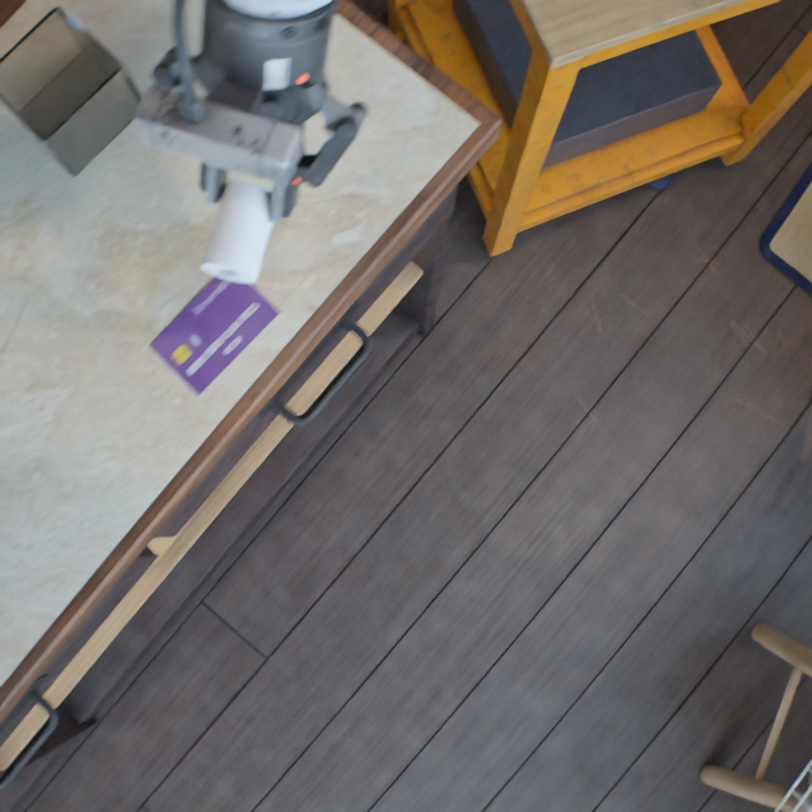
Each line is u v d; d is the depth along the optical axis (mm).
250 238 677
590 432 1641
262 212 682
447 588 1616
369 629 1609
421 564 1620
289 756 1588
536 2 942
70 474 753
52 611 743
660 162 1548
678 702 1596
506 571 1619
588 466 1636
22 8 793
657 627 1609
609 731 1592
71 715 1525
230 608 1612
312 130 781
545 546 1623
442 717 1594
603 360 1654
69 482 753
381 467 1636
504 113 1530
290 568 1619
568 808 1579
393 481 1633
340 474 1635
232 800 1580
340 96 784
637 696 1598
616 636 1607
